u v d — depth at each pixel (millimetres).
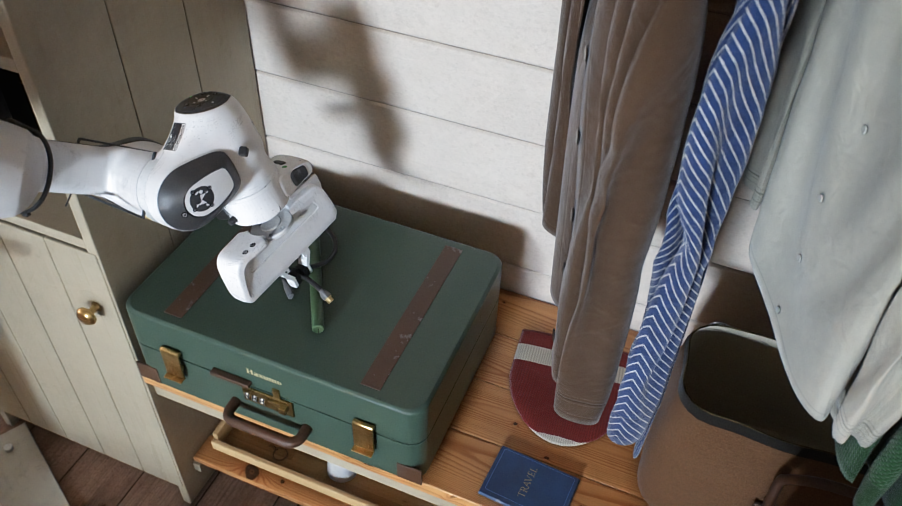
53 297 1329
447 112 1345
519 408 1351
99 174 1005
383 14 1270
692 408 1086
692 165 648
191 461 1640
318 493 1590
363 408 1156
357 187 1544
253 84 1456
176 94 1258
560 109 1115
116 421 1558
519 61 1233
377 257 1346
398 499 1559
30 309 1390
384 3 1257
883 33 800
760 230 1081
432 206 1499
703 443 1084
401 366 1181
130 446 1612
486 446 1301
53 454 1766
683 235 719
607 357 887
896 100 782
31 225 1215
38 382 1587
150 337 1266
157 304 1251
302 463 1608
